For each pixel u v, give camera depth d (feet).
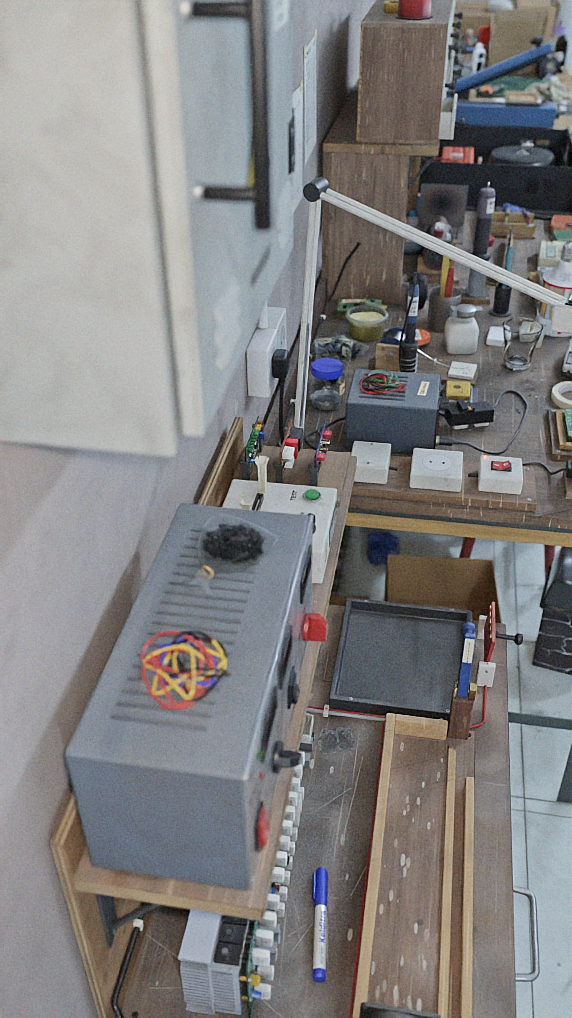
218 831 2.516
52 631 2.621
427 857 3.881
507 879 3.840
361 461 5.198
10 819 2.456
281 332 5.244
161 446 2.074
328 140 6.792
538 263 7.881
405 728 4.383
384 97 6.541
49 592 2.572
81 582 2.812
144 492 3.362
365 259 7.211
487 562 7.999
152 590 2.956
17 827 2.507
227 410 4.608
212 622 2.831
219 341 2.103
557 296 4.004
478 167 9.036
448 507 5.121
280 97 2.593
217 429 4.429
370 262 7.218
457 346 6.607
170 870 2.676
